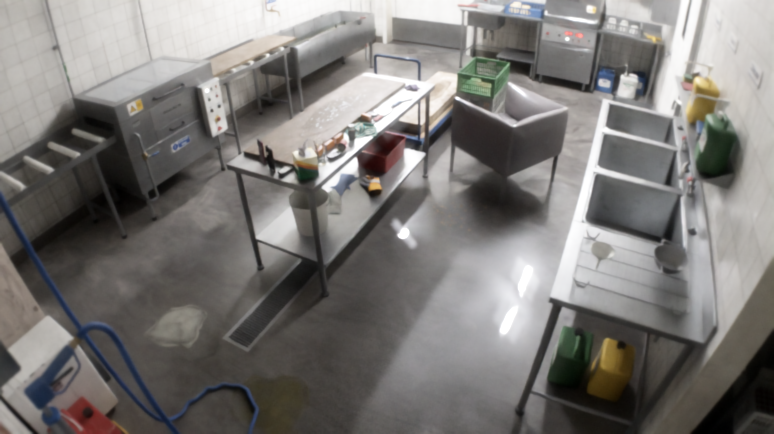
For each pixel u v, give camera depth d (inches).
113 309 113.33
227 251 132.68
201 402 92.07
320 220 119.81
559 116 141.00
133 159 129.73
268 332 108.39
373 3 284.14
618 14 220.67
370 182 139.45
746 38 69.35
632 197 95.80
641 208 95.99
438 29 285.06
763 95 57.38
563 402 81.91
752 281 48.65
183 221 144.88
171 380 96.29
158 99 129.94
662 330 61.54
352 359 101.99
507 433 85.67
